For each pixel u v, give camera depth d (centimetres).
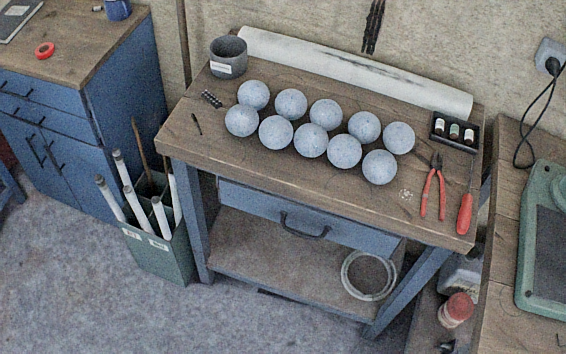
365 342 161.2
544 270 80.0
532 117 107.9
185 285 168.4
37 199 188.4
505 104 108.8
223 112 104.3
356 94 109.9
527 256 82.3
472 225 90.3
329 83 111.6
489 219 95.5
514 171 99.3
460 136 104.1
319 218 104.6
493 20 91.6
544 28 86.6
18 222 180.9
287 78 111.8
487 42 97.0
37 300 161.6
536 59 91.6
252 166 96.1
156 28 133.1
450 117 105.4
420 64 110.6
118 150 127.1
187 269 164.8
